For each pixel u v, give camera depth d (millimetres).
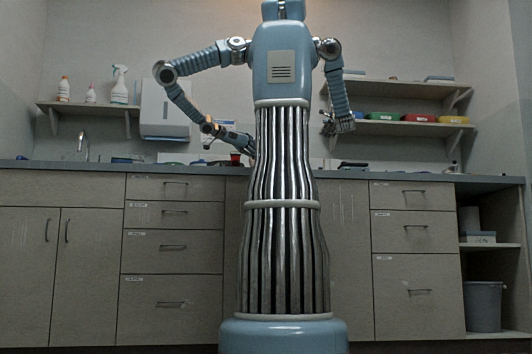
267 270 1570
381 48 3080
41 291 1971
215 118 2827
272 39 1830
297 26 1842
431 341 2216
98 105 2571
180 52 2879
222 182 2171
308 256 1592
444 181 2323
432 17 3182
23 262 1984
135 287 2027
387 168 2886
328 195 2230
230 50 1890
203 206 2137
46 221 2029
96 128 2715
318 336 1487
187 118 2666
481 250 2654
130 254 2051
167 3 2931
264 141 1733
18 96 2423
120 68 2694
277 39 1828
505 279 2484
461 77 3024
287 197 1668
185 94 1950
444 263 2244
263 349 1463
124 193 2100
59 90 2606
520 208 2380
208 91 2854
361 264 2187
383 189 2275
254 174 1709
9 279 1963
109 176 2105
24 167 2049
